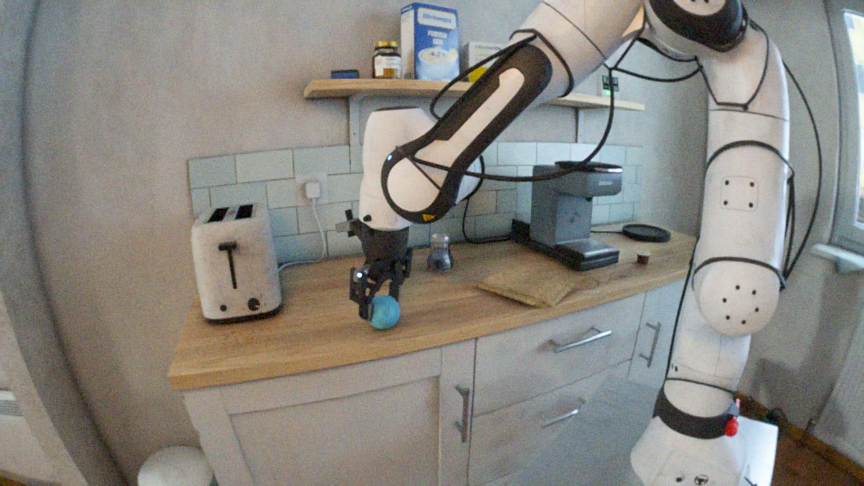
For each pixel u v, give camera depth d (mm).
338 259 1103
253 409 606
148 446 997
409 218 489
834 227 1091
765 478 407
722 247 348
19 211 648
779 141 315
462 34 1060
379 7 953
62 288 794
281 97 929
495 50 984
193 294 965
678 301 1020
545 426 838
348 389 666
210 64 834
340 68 965
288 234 1022
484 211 1232
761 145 318
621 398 690
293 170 986
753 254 318
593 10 374
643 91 1385
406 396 726
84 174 763
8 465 661
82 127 729
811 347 1156
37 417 620
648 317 958
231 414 601
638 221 1510
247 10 828
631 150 1419
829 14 807
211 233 652
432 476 818
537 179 384
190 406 560
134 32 722
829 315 1071
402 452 763
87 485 712
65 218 763
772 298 303
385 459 752
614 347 928
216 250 657
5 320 550
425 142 445
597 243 1025
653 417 506
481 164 557
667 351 1072
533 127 1230
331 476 714
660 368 1083
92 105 727
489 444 845
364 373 669
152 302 921
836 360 1011
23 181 665
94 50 685
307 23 897
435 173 448
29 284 682
